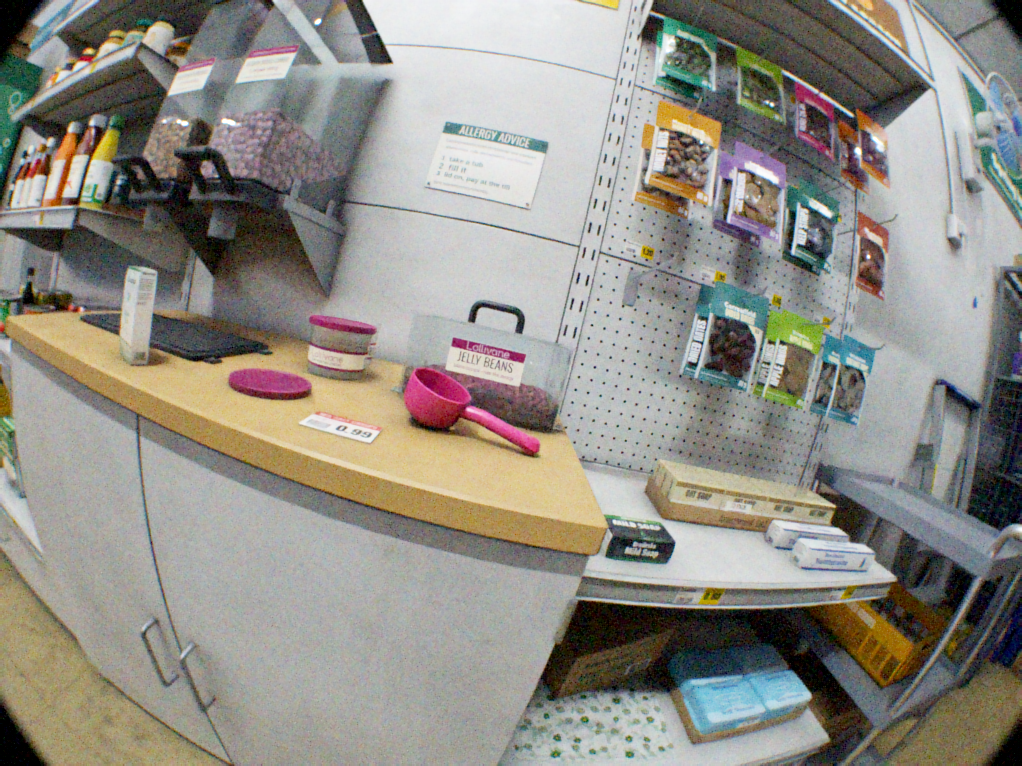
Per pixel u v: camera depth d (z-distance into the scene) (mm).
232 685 325
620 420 765
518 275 725
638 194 619
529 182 697
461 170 693
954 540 352
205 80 374
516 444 391
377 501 272
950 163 679
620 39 645
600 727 482
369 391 483
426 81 663
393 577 291
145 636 283
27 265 890
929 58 600
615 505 620
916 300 777
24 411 274
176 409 262
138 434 278
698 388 756
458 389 433
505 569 290
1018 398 756
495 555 288
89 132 354
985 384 816
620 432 769
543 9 633
